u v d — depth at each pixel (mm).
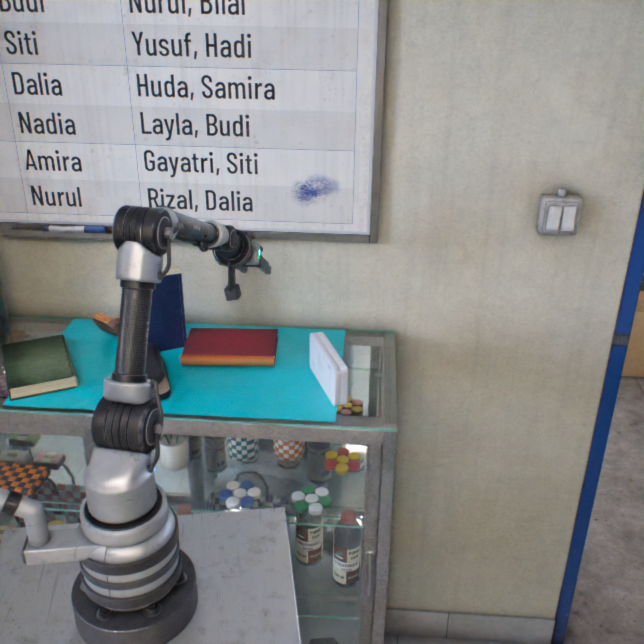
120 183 1629
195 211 1645
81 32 1494
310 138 1556
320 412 1441
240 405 1458
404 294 1714
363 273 1697
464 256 1662
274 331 1686
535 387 1798
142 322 981
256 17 1458
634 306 1686
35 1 1474
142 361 988
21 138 1599
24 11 1484
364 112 1524
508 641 2171
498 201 1601
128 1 1462
